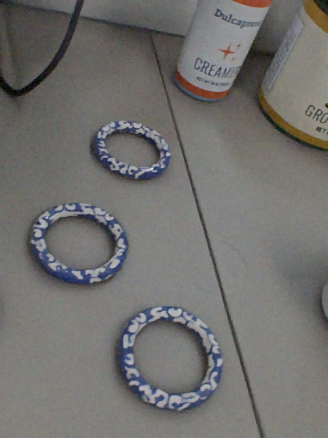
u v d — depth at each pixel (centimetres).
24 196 41.5
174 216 45.2
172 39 67.4
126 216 43.4
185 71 57.6
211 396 34.6
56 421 30.5
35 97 50.5
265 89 60.9
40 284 36.5
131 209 44.2
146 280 39.5
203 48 54.6
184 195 47.5
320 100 55.0
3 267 36.5
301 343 40.0
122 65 59.4
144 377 34.1
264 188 51.9
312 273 45.7
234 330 39.1
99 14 64.4
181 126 54.7
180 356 36.0
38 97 50.7
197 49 55.1
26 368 32.1
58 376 32.4
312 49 53.0
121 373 33.8
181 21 67.1
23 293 35.6
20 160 44.1
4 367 31.7
